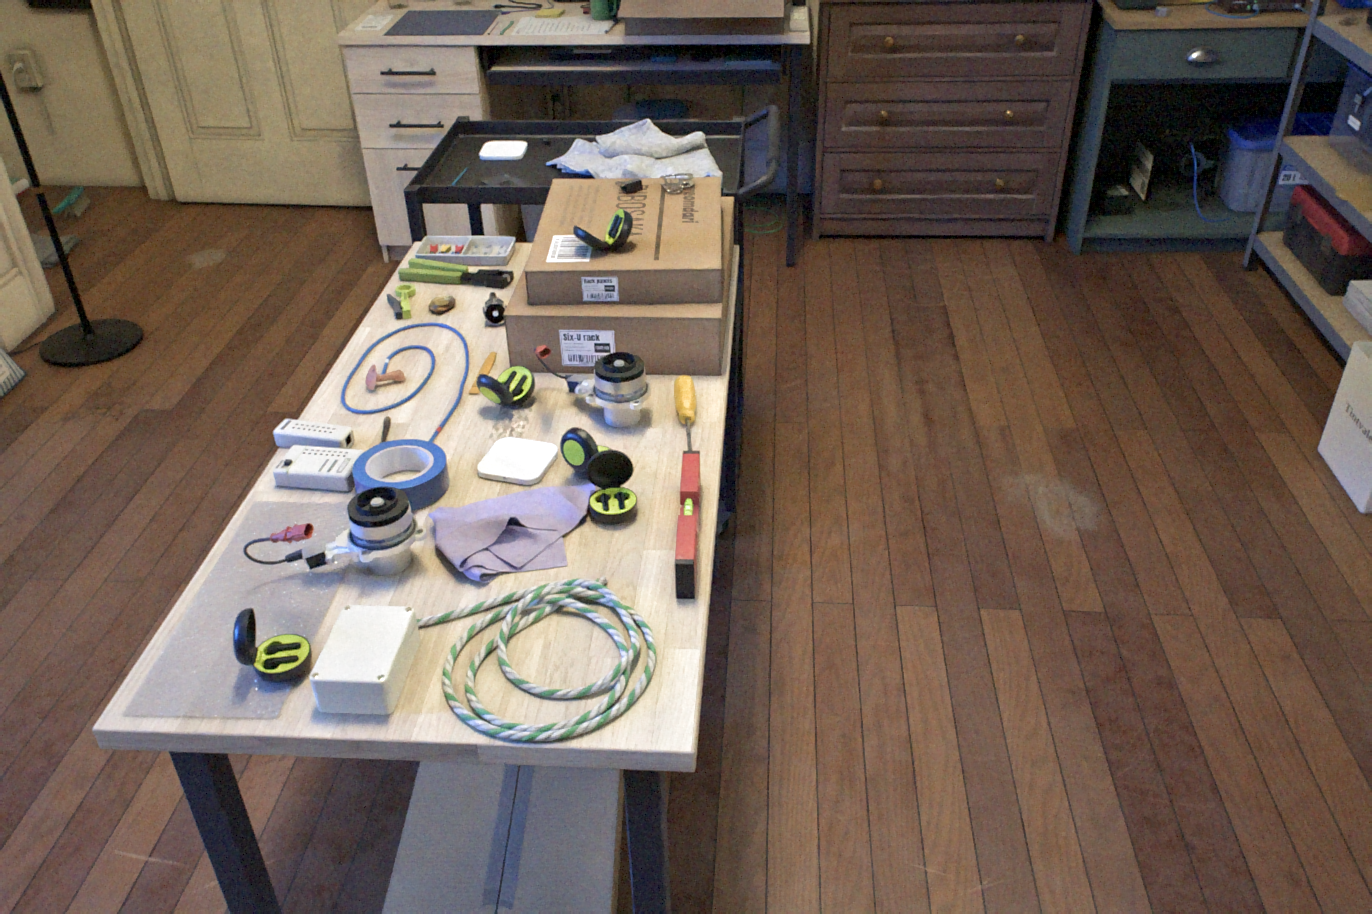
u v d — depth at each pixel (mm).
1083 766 2056
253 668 1224
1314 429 2932
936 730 2132
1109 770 2047
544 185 2283
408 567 1386
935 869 1887
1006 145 3742
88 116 4414
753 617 2398
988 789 2018
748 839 1943
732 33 3387
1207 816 1963
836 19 3567
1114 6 3538
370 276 3824
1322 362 3207
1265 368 3188
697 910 1834
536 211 3814
